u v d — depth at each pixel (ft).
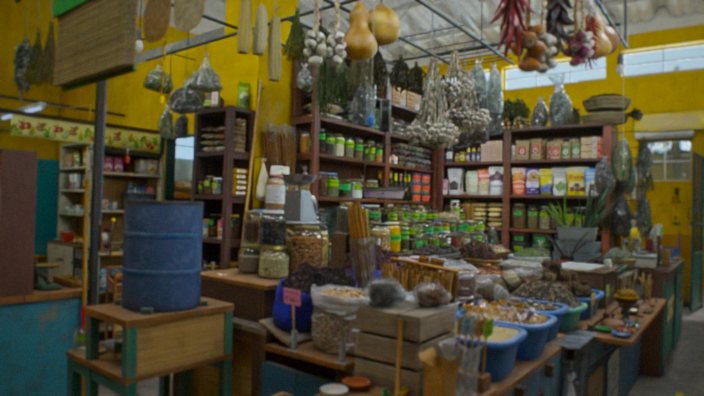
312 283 6.941
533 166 20.071
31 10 22.553
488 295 8.264
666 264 15.231
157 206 6.387
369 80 11.447
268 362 6.915
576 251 13.552
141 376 6.035
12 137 22.077
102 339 16.409
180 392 7.648
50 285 9.786
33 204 9.226
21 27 22.242
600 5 10.213
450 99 12.305
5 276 8.850
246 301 7.493
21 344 9.077
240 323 7.259
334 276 7.513
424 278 7.643
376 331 5.619
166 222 6.417
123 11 7.807
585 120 18.172
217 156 14.993
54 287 9.801
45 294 9.387
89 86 21.873
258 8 9.033
